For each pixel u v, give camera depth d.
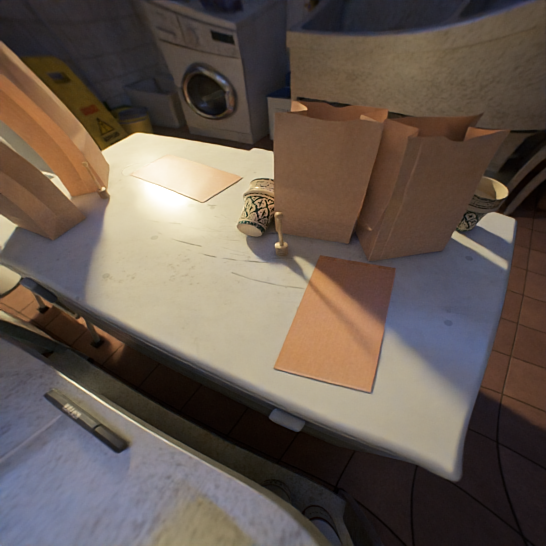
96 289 0.485
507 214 1.749
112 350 1.282
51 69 1.892
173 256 0.525
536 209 1.795
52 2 2.161
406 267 0.495
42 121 0.525
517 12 1.199
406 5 1.673
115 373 1.216
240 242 0.542
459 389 0.368
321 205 0.469
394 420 0.349
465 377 0.378
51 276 0.506
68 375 0.410
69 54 2.148
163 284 0.488
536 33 1.214
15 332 0.869
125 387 0.991
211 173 0.678
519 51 1.237
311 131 0.360
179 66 1.940
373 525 0.898
